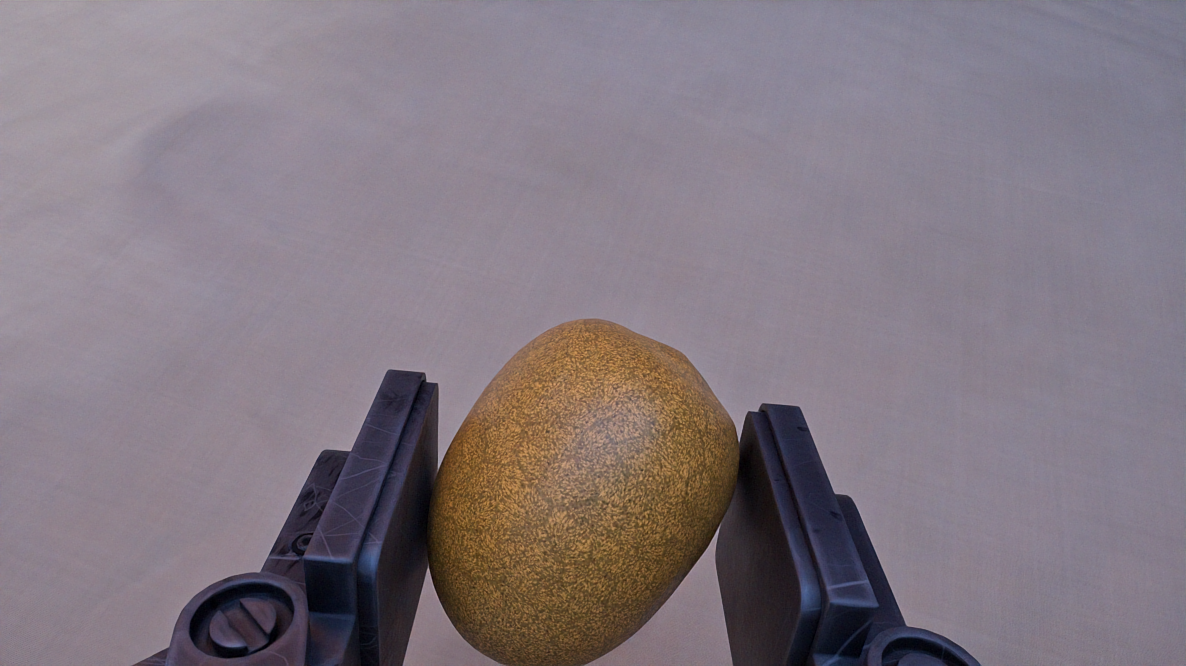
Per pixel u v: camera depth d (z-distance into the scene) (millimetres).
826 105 305
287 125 283
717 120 296
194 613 78
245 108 288
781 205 268
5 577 180
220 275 238
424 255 247
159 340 222
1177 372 231
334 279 239
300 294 235
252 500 194
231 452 202
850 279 249
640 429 97
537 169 274
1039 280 252
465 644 175
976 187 279
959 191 277
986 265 255
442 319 232
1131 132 302
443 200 263
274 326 227
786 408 115
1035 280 252
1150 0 366
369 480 93
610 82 308
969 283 250
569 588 96
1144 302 248
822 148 288
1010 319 241
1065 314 243
